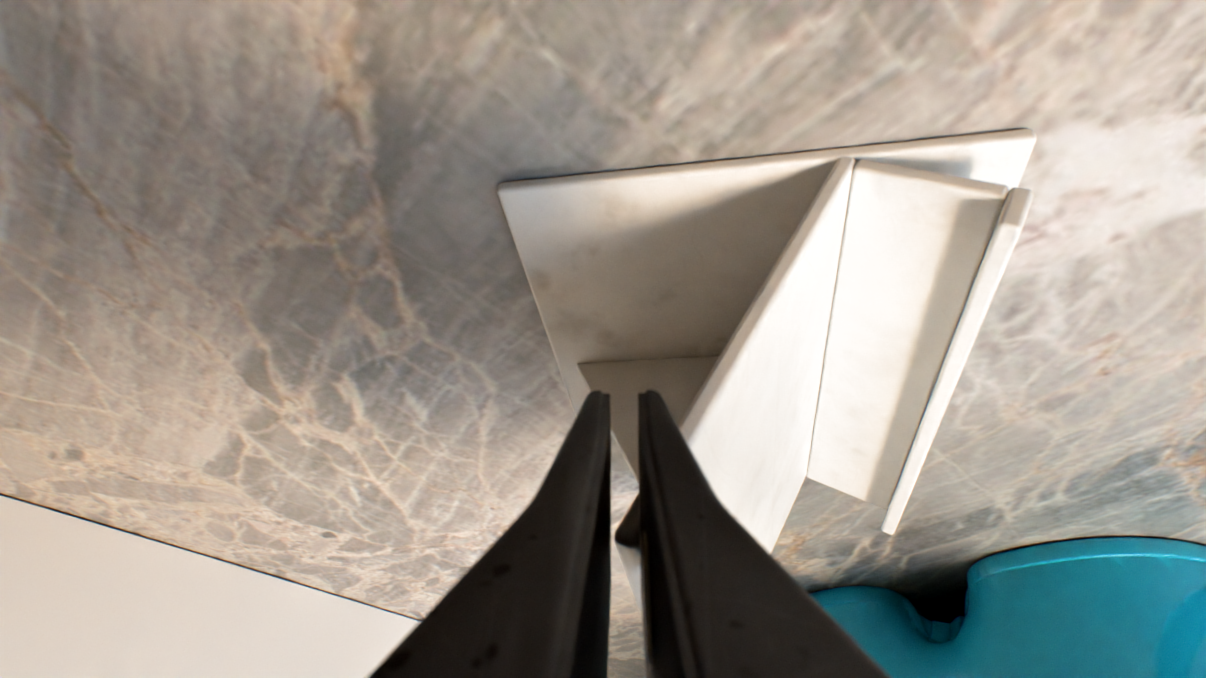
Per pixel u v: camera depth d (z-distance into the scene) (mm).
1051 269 161
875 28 119
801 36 121
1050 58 122
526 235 156
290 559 341
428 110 136
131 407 233
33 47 131
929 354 158
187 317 193
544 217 151
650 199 146
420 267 172
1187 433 211
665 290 168
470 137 141
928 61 123
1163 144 134
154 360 210
